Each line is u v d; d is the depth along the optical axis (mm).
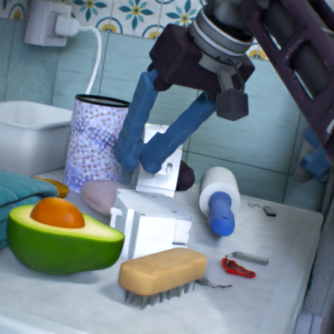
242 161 1286
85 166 864
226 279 655
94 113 850
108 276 610
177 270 567
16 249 564
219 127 1289
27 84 1257
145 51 1308
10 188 654
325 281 1121
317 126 529
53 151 943
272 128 1261
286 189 1271
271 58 579
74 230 570
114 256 568
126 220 660
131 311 544
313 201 1259
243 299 611
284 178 1269
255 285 652
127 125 729
